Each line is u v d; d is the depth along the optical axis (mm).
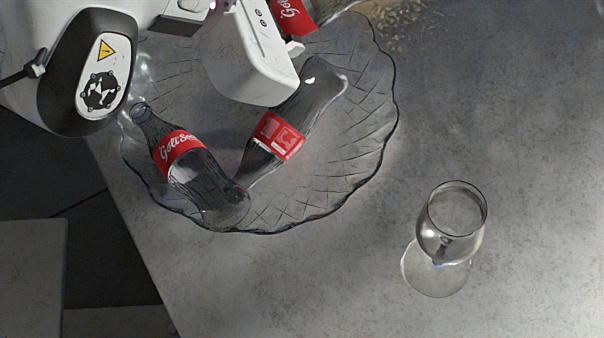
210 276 928
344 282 919
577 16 1015
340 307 910
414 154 965
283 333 904
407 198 948
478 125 974
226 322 910
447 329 897
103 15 707
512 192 945
